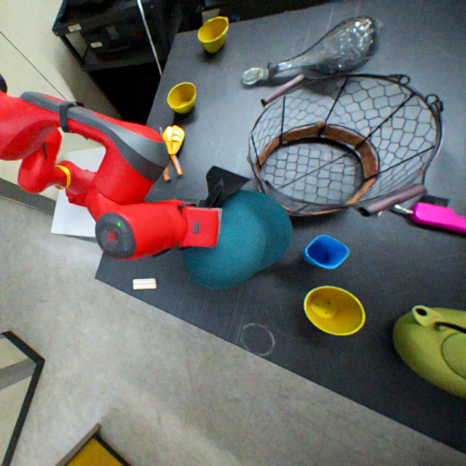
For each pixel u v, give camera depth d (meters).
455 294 0.468
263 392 1.253
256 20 0.811
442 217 0.486
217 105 0.806
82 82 1.598
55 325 2.002
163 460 1.398
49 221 2.331
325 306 0.553
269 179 0.676
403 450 0.994
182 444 1.372
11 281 2.391
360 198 0.571
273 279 0.616
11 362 1.808
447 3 0.578
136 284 0.782
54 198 1.632
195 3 1.219
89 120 0.331
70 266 2.073
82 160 1.174
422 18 0.595
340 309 0.534
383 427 1.033
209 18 1.566
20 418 1.874
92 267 1.960
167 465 1.383
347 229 0.569
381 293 0.517
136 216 0.309
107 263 0.869
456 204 0.495
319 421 1.130
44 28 1.280
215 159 0.765
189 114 0.850
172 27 1.128
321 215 0.600
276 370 1.249
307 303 0.554
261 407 1.243
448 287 0.475
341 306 0.532
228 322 0.642
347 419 1.089
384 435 1.027
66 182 0.885
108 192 0.357
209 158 0.776
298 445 1.145
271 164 0.683
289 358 0.565
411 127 0.557
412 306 0.491
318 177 0.621
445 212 0.486
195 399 1.393
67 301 2.001
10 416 1.776
